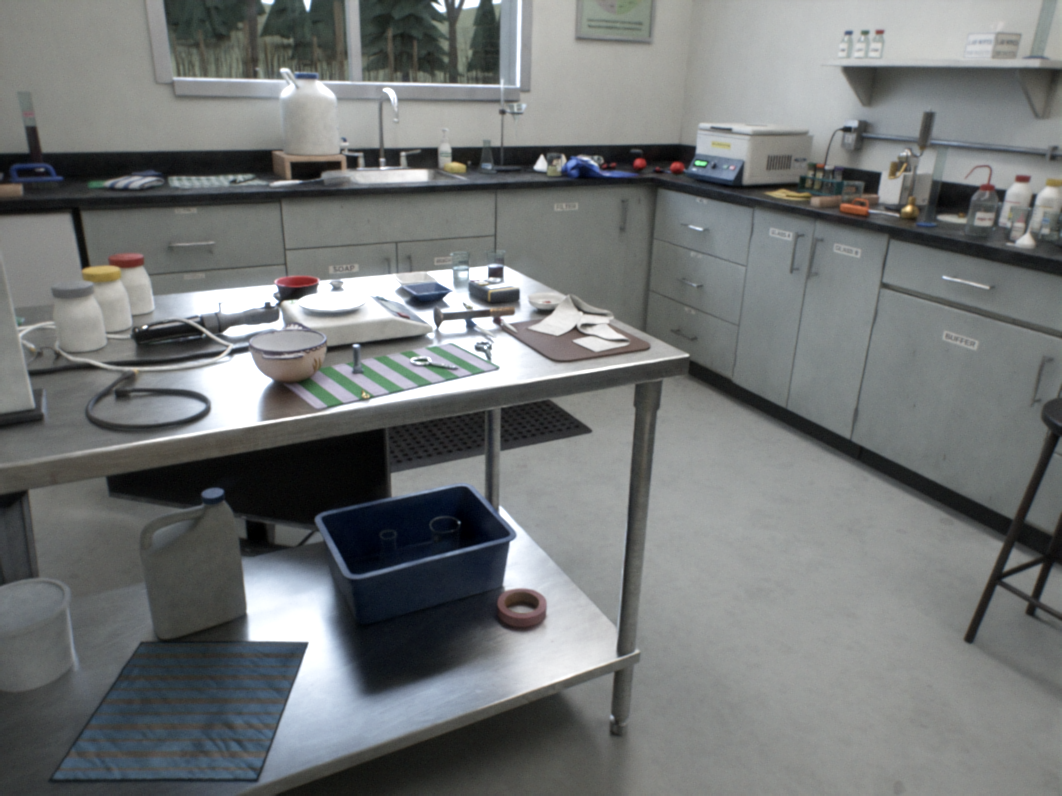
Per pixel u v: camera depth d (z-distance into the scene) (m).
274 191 2.997
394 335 1.439
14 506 1.848
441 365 1.317
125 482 2.489
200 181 3.143
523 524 2.567
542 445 3.115
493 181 3.431
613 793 1.617
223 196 2.921
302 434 1.134
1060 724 1.829
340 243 3.211
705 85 4.256
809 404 3.152
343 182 3.181
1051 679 1.967
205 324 1.424
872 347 2.847
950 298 2.555
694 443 3.173
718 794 1.622
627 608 1.633
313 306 1.419
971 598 2.268
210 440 1.076
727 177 3.455
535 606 1.816
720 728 1.787
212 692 1.538
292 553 1.985
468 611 1.793
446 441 3.093
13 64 3.003
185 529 1.650
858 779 1.668
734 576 2.333
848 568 2.389
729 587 2.282
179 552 1.618
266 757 1.398
